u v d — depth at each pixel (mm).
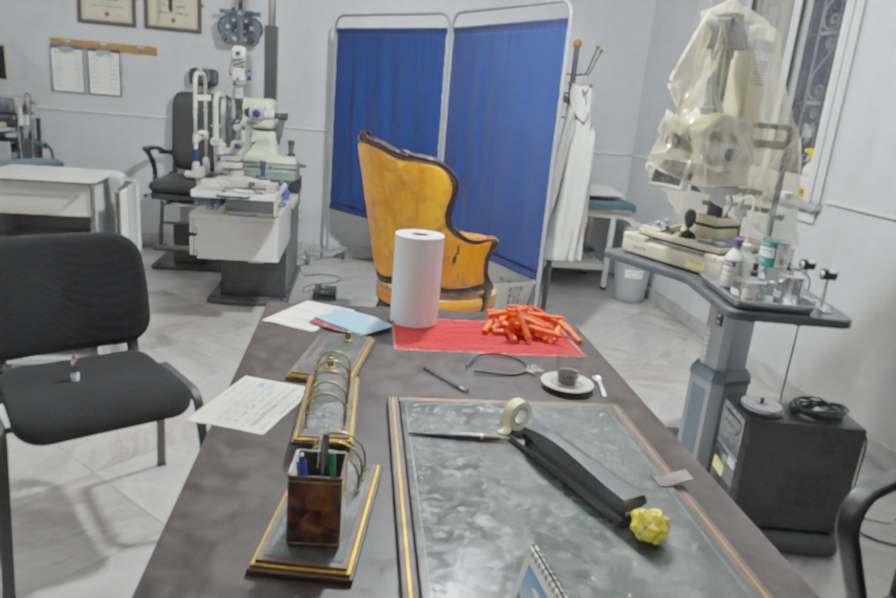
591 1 5412
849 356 3142
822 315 2045
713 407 2456
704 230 2579
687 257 2470
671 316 4865
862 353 3063
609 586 856
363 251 5750
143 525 2129
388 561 891
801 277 2056
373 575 863
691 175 2365
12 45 5065
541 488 1063
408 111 4678
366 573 866
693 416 2528
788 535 2244
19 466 2382
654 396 3450
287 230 4306
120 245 2196
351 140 5092
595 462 1053
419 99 4591
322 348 1547
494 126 3972
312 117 5428
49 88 5171
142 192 5447
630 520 983
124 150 5347
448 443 1176
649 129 5464
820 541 2238
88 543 2027
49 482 2306
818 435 2158
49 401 1823
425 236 1766
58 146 5289
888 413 2898
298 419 1183
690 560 921
